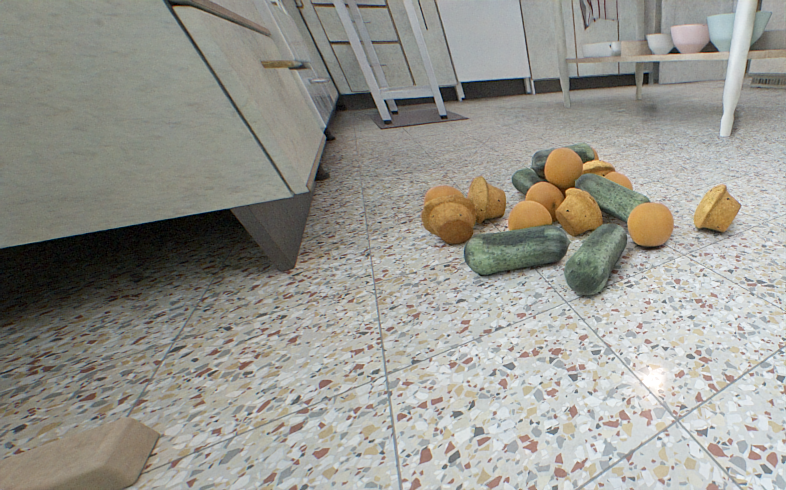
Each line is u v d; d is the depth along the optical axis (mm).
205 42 348
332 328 372
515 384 299
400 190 774
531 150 1069
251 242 567
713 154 949
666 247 502
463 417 273
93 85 324
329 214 663
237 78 372
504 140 1219
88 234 620
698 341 336
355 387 303
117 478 229
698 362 313
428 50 2247
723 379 296
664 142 1099
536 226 448
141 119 349
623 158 946
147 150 361
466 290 425
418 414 277
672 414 269
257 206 454
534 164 630
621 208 533
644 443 250
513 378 305
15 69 298
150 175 371
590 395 287
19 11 287
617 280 433
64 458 224
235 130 388
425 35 2201
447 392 295
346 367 323
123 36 319
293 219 569
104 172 353
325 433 266
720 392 285
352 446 256
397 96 1559
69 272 501
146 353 349
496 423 268
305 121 643
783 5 2163
